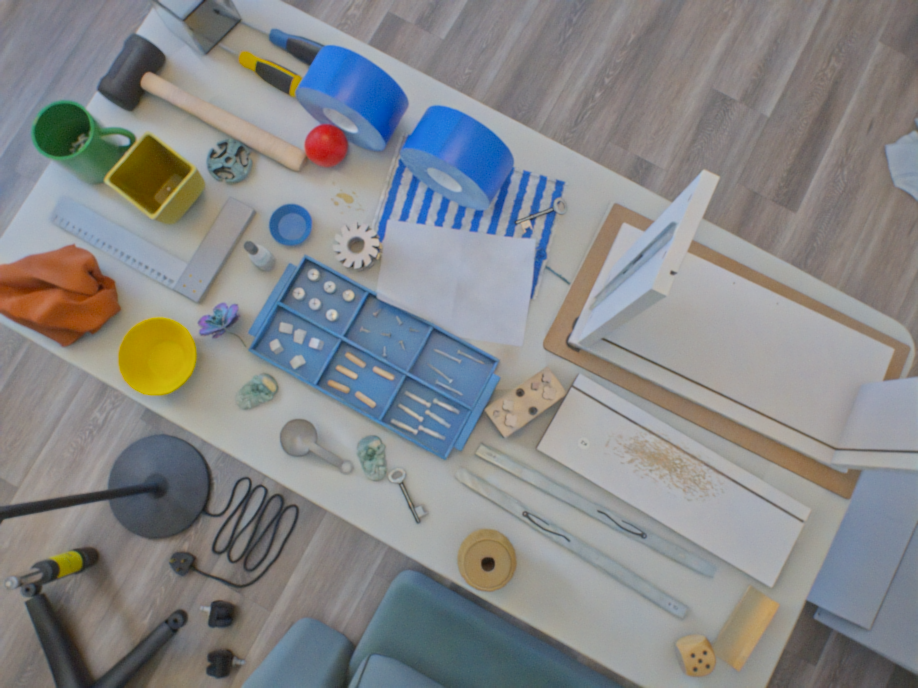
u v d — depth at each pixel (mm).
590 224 983
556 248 978
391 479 927
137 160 919
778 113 1796
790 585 917
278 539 1635
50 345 952
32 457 1655
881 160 1781
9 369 1684
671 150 1779
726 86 1805
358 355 950
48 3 1820
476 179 863
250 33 1019
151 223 977
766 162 1777
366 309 959
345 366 948
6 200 1743
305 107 952
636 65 1811
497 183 895
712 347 937
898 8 1842
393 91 895
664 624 909
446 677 1416
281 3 1026
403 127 1001
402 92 908
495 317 962
